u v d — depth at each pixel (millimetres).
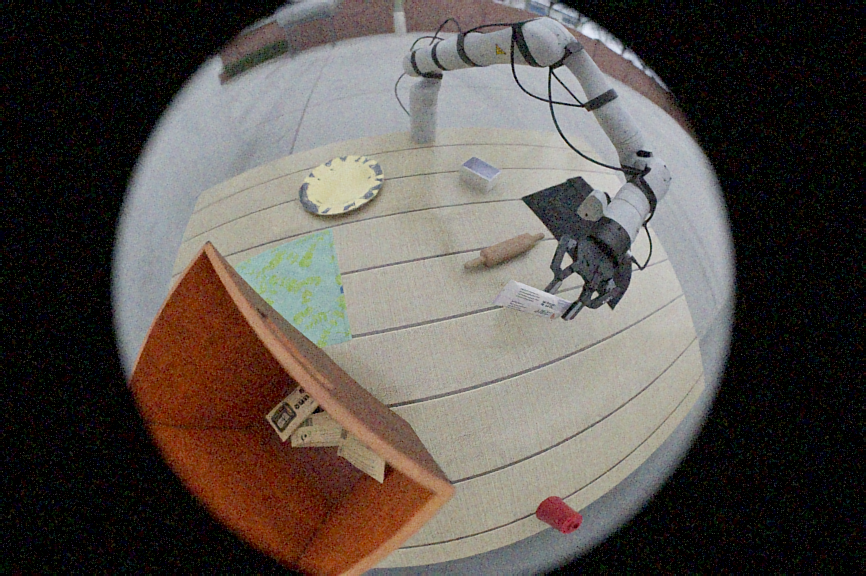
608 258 306
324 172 654
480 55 308
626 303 503
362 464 226
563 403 408
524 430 389
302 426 333
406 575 345
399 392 422
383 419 195
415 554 266
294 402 347
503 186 656
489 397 419
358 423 116
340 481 321
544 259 551
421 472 105
